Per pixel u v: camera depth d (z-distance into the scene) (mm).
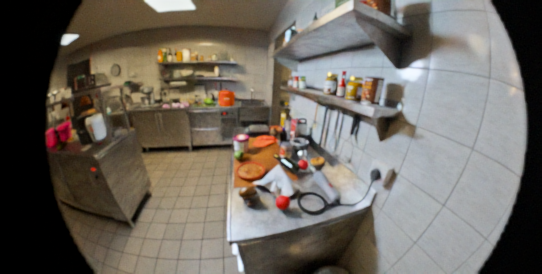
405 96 465
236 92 3098
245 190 575
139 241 881
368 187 624
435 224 327
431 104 375
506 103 143
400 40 433
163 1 1236
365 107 475
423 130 406
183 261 872
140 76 2344
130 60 2155
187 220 1277
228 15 2047
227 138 2748
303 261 638
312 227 529
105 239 685
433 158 370
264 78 3177
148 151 2407
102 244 613
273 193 658
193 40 2486
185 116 2373
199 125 2501
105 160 786
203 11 1810
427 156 391
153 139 2298
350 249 726
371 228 602
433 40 331
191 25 2336
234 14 2021
